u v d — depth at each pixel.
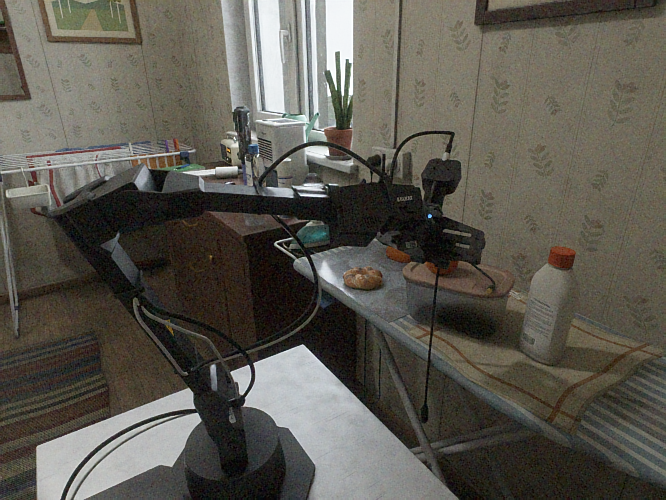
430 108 1.183
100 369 2.064
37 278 2.759
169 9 2.700
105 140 2.729
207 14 2.306
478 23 0.983
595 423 0.608
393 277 1.040
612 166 0.838
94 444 0.669
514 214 1.043
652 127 0.769
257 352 1.524
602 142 0.843
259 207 0.440
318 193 0.467
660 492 0.909
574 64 0.852
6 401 1.877
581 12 0.804
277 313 1.518
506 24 0.948
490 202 1.092
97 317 2.523
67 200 0.423
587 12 0.796
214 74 2.423
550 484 1.144
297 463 0.620
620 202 0.842
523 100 0.957
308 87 1.916
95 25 2.505
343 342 1.762
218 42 2.272
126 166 2.508
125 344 2.268
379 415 1.771
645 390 0.668
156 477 0.551
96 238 0.379
